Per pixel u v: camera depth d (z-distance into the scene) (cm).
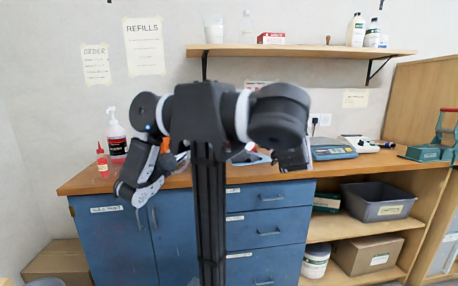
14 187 117.1
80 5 102.0
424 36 126.3
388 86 135.3
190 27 111.6
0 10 98.1
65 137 123.7
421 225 114.2
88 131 124.2
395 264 134.6
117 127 103.0
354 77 130.8
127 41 110.3
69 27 104.7
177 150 45.8
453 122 101.4
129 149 52.6
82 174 93.5
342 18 117.8
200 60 118.0
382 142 136.3
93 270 94.8
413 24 123.0
